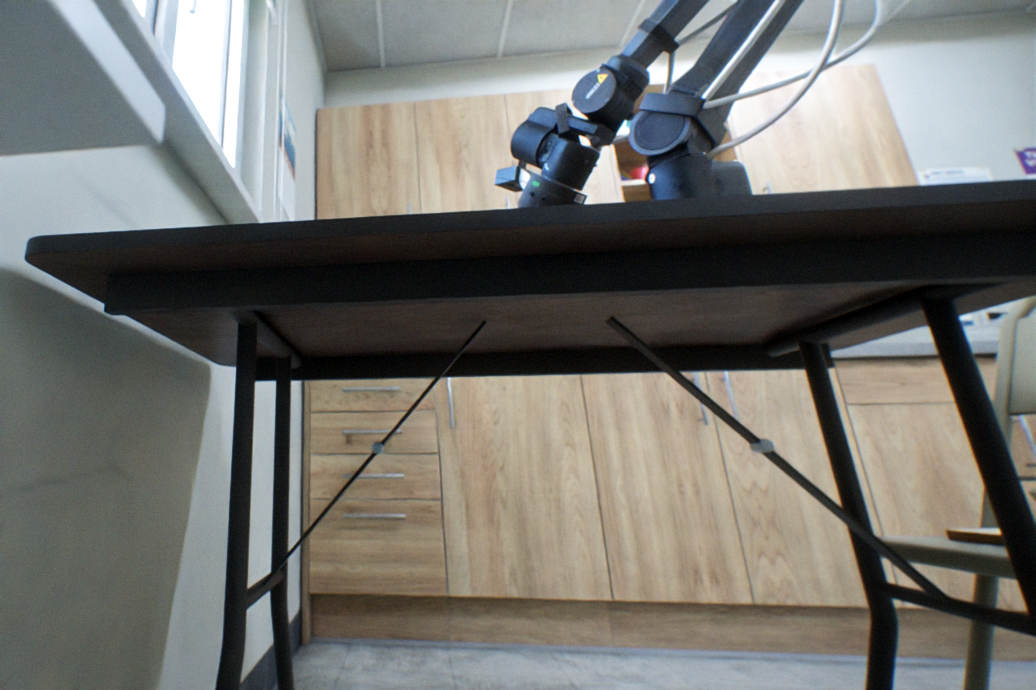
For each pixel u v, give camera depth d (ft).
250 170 5.523
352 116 9.105
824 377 2.662
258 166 5.526
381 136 8.919
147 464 2.835
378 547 6.306
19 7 0.653
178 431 3.231
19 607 1.881
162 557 2.953
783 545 5.812
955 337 1.999
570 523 6.130
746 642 5.772
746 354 3.174
